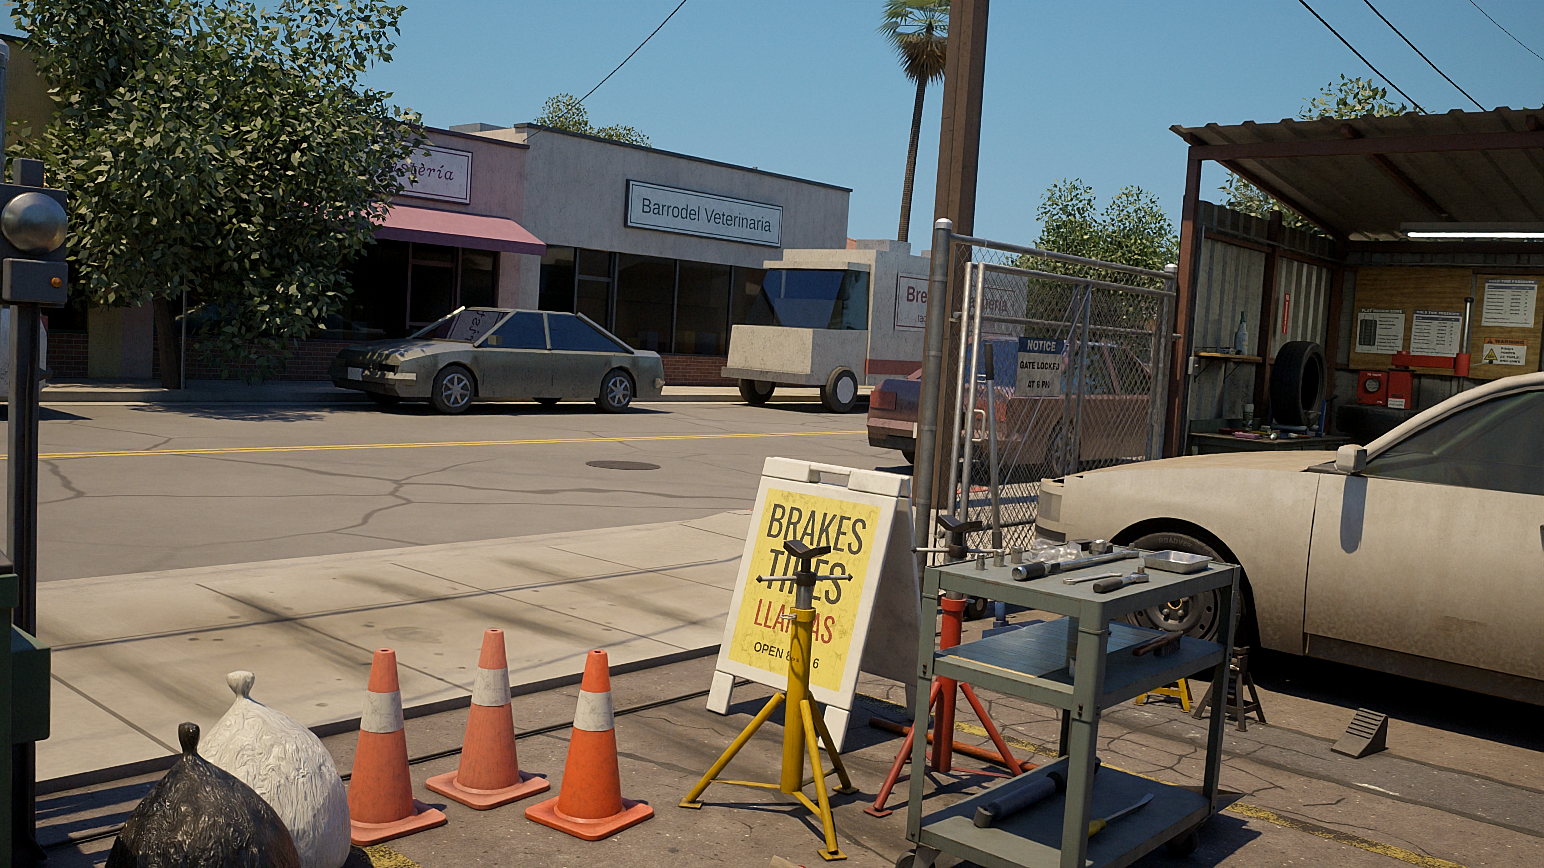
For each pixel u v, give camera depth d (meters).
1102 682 2.745
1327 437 8.722
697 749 4.009
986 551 3.720
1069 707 2.763
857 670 4.070
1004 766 4.028
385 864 3.020
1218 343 8.649
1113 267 7.329
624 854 3.176
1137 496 5.378
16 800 2.792
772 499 4.467
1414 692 5.249
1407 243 9.895
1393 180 8.376
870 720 4.360
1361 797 3.915
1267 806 3.792
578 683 4.664
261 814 2.479
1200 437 8.174
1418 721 4.811
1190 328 8.098
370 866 3.006
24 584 2.752
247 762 2.759
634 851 3.199
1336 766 4.211
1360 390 9.882
